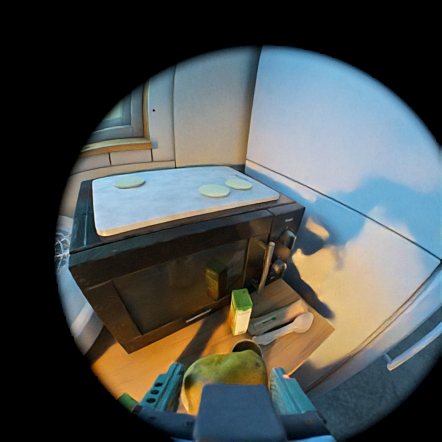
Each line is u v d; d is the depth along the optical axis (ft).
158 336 1.197
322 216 1.631
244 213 1.203
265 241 1.364
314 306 2.044
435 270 1.082
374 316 1.497
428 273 1.091
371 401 3.515
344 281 1.647
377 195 1.222
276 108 1.636
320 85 1.246
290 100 1.494
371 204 1.274
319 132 1.401
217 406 0.208
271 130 1.772
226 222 1.056
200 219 1.026
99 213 0.850
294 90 1.428
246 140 2.196
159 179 1.328
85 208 0.930
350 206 1.406
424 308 1.157
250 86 1.809
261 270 1.590
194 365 0.540
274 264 1.628
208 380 0.469
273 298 1.774
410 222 1.105
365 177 1.248
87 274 0.670
